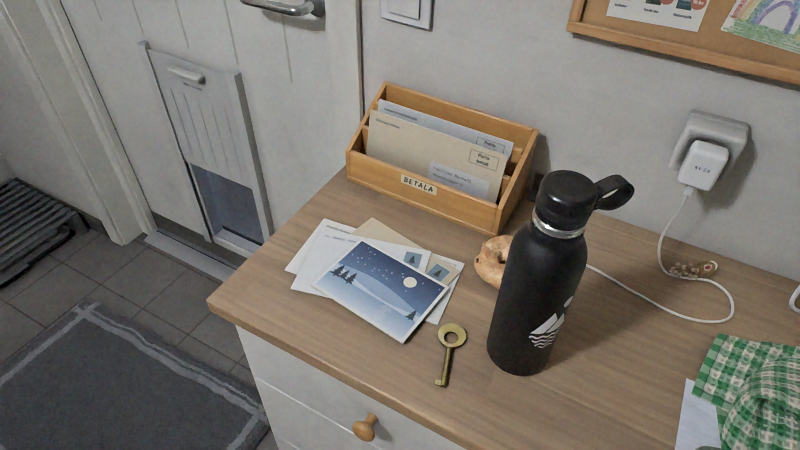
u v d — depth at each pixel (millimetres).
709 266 694
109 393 1459
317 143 1196
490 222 732
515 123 743
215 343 1595
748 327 649
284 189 1374
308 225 760
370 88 871
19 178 2006
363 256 707
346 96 891
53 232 1910
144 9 1204
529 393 578
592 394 579
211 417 1416
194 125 1364
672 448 537
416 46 777
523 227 486
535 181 818
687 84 625
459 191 732
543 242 459
